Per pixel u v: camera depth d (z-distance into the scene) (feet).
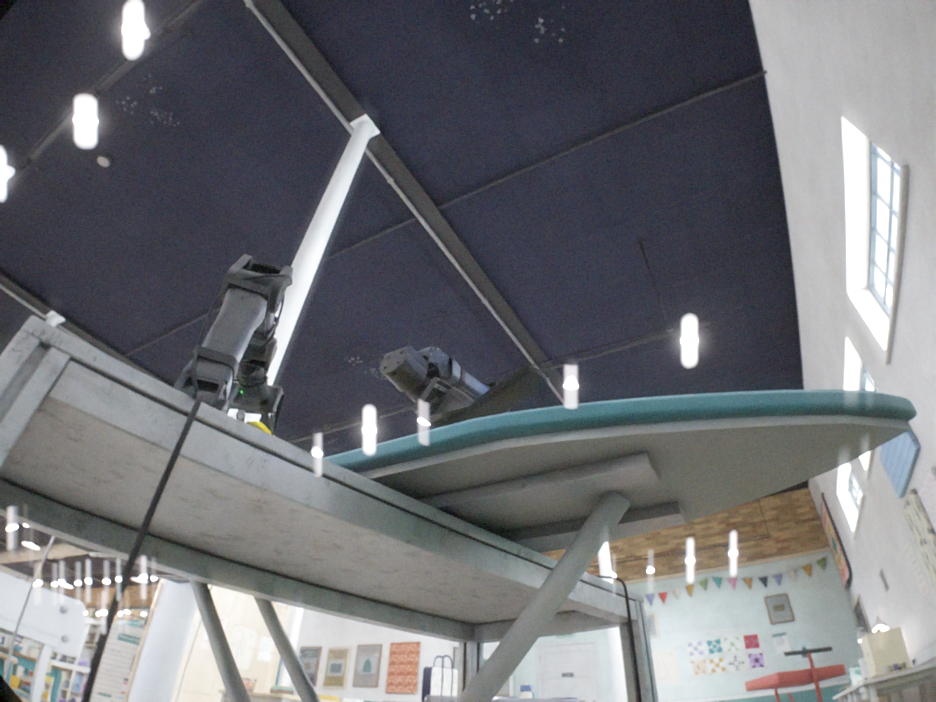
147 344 17.748
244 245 14.458
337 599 2.769
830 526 22.575
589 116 11.417
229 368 2.212
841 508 19.183
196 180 12.738
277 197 13.193
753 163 12.193
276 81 10.779
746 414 1.610
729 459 1.771
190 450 1.293
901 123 5.900
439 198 13.203
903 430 1.624
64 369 1.120
